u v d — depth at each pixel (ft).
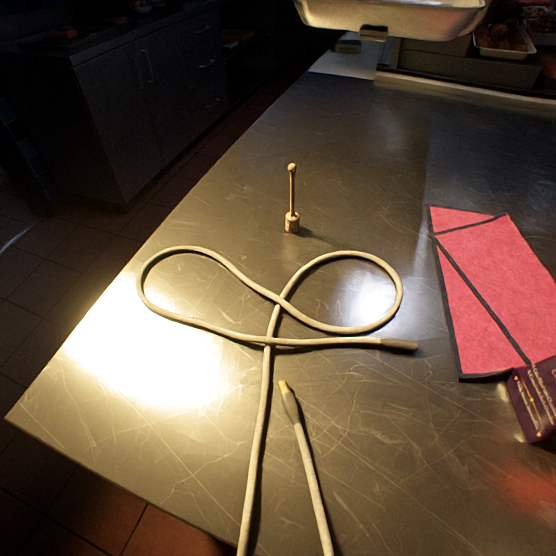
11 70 4.637
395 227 1.683
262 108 9.427
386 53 3.257
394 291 1.424
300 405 1.122
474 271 1.462
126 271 1.531
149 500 0.926
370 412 1.096
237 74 10.404
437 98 2.800
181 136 7.084
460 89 2.845
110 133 5.213
